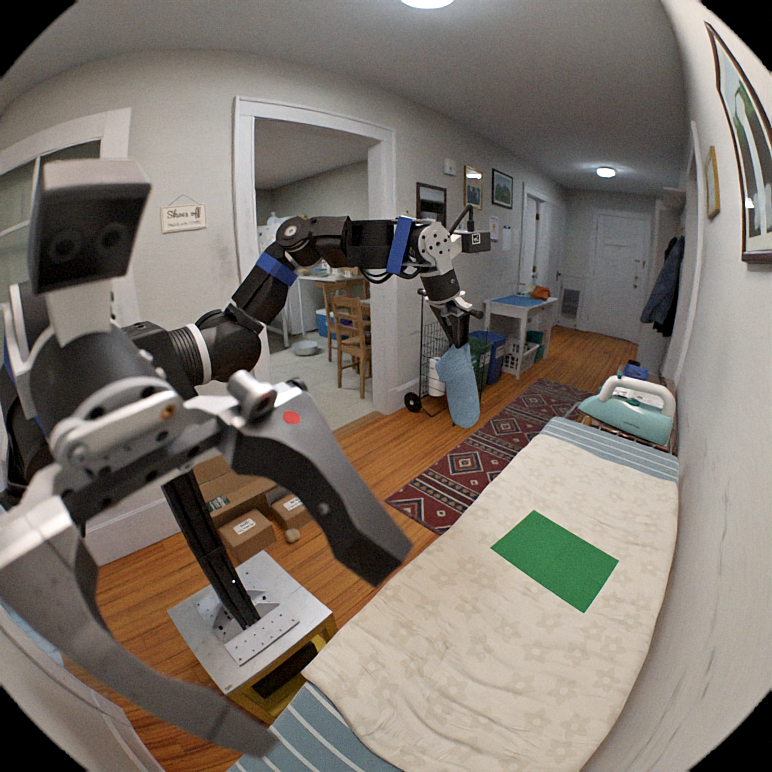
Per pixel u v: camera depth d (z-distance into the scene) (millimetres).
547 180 4033
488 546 476
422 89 1769
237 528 1420
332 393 3099
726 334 588
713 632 175
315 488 125
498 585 409
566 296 5318
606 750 169
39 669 224
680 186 2384
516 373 3349
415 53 1281
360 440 2376
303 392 153
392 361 2574
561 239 4940
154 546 1381
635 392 1125
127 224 87
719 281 715
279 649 642
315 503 127
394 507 1752
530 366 3682
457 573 434
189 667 843
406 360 2727
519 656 305
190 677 803
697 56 259
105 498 85
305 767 178
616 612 330
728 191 516
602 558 422
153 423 100
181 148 1122
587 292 5074
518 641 325
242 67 1125
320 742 213
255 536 1402
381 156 1953
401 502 1787
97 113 744
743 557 206
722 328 638
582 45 878
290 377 3467
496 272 3483
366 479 1981
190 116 1081
